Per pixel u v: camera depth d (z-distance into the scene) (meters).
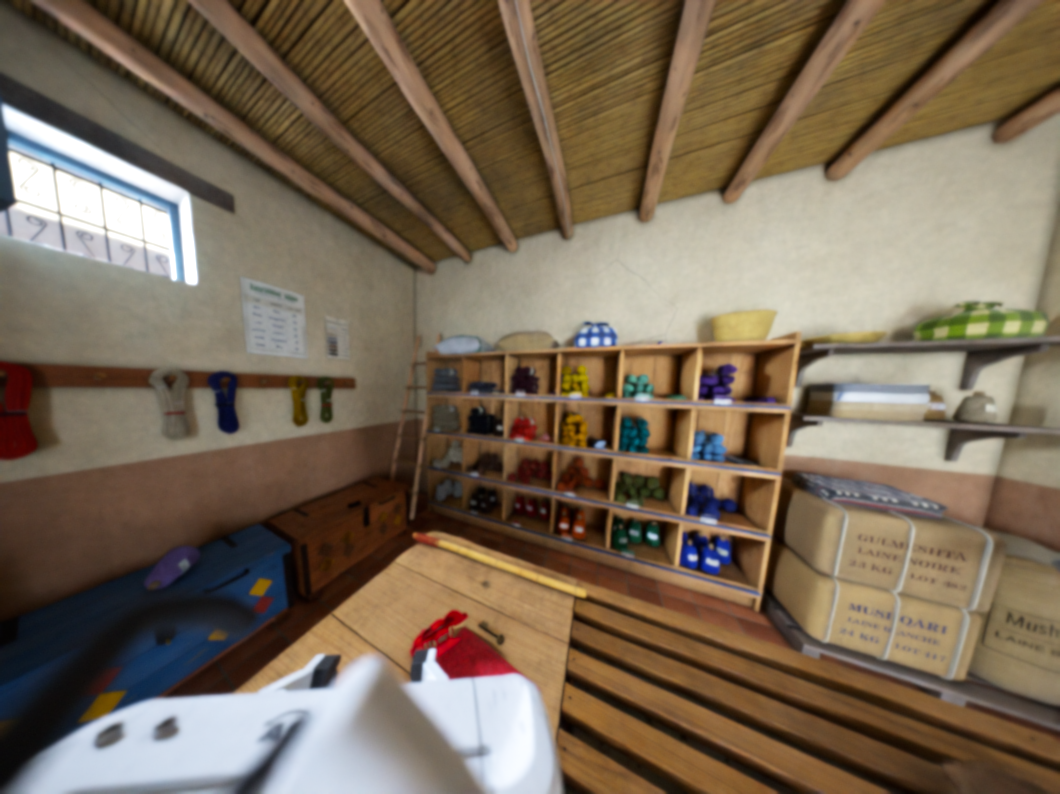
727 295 1.637
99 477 1.056
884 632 1.065
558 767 0.075
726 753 0.372
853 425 1.425
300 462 1.840
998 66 0.921
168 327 1.215
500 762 0.079
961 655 0.975
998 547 0.901
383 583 0.688
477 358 2.373
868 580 1.085
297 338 1.769
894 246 1.291
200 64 0.999
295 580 1.470
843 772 0.341
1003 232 1.133
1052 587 0.911
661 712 0.413
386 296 2.496
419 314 2.870
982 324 1.031
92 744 0.078
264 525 1.643
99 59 0.977
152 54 0.935
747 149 1.323
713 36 0.896
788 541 1.360
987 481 1.220
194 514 1.335
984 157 1.136
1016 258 1.124
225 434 1.440
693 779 0.337
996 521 1.194
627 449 1.803
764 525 1.425
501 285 2.377
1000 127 1.097
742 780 0.335
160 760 0.075
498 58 0.990
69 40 0.916
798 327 1.496
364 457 2.370
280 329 1.667
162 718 0.088
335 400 2.071
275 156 1.332
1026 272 1.115
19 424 0.856
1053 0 0.759
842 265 1.386
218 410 1.366
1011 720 0.933
